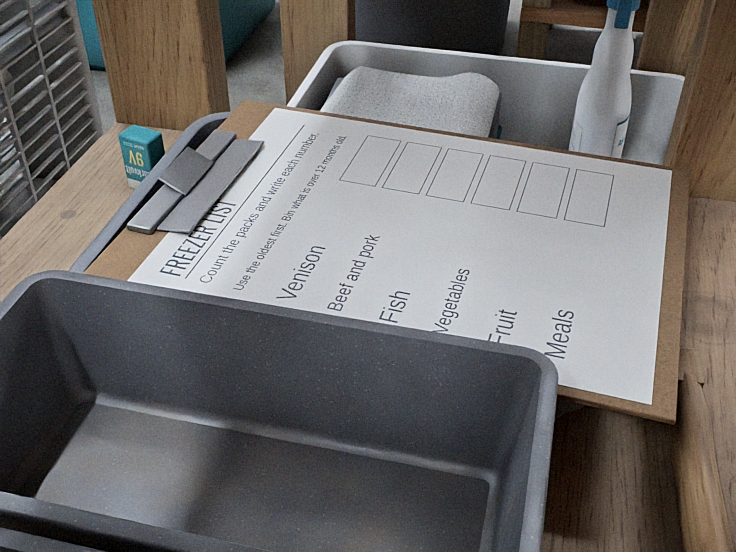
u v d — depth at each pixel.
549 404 0.370
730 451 0.446
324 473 0.432
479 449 0.427
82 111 0.874
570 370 0.419
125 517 0.412
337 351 0.417
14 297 0.425
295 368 0.429
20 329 0.426
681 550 0.400
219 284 0.470
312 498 0.420
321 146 0.585
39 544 0.316
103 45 0.674
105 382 0.466
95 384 0.468
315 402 0.437
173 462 0.437
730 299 0.541
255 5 1.331
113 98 0.703
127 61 0.678
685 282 0.554
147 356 0.449
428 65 1.050
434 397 0.417
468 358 0.401
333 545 0.400
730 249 0.581
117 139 0.695
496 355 0.396
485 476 0.430
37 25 0.778
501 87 1.043
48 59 0.863
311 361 0.424
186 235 0.505
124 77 0.688
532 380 0.394
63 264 0.567
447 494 0.422
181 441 0.448
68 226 0.601
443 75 1.052
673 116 1.007
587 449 0.447
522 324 0.445
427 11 1.159
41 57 0.791
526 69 1.023
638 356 0.427
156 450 0.443
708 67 0.572
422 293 0.464
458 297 0.462
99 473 0.432
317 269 0.480
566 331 0.441
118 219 0.524
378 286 0.469
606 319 0.448
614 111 0.909
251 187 0.545
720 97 0.582
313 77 0.984
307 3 1.062
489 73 1.037
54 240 0.588
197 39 0.651
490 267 0.482
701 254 0.577
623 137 0.939
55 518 0.325
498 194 0.540
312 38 1.089
